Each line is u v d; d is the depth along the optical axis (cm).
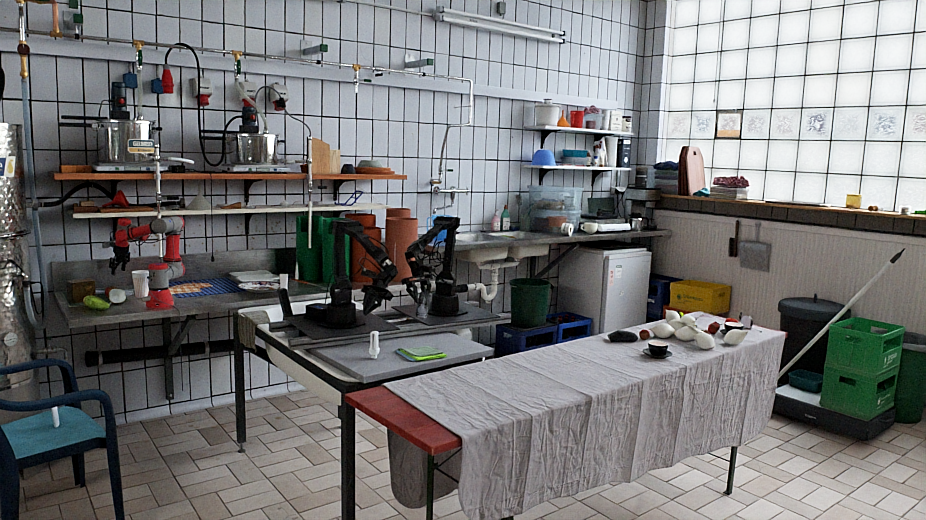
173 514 279.0
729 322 312.7
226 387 407.8
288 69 396.3
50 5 321.8
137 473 313.2
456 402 215.7
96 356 349.8
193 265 383.3
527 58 517.8
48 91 327.2
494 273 491.3
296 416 390.2
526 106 524.3
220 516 279.4
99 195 348.9
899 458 354.5
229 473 317.6
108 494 292.2
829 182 490.0
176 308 314.0
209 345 387.4
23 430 262.7
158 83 353.6
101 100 342.7
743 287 526.1
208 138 361.7
